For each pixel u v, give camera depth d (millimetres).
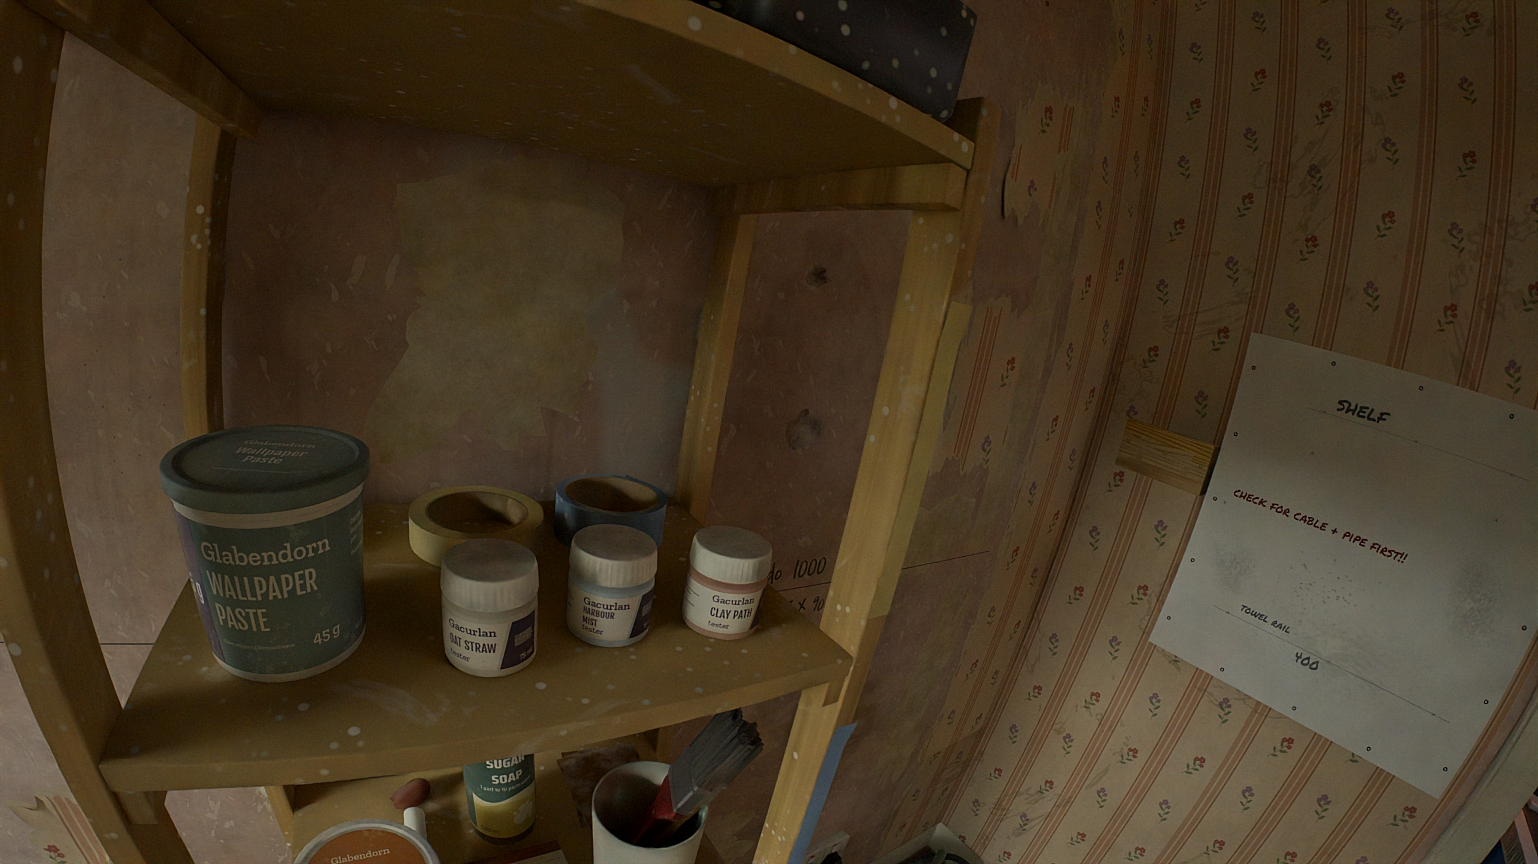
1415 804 513
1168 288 964
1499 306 467
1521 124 389
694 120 295
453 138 379
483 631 259
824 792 400
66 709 118
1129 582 1031
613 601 310
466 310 428
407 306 401
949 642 1021
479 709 246
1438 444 531
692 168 425
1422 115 522
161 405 307
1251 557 784
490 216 415
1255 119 776
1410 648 544
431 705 238
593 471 536
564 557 414
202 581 189
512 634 268
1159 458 936
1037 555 1117
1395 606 573
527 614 276
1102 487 1092
